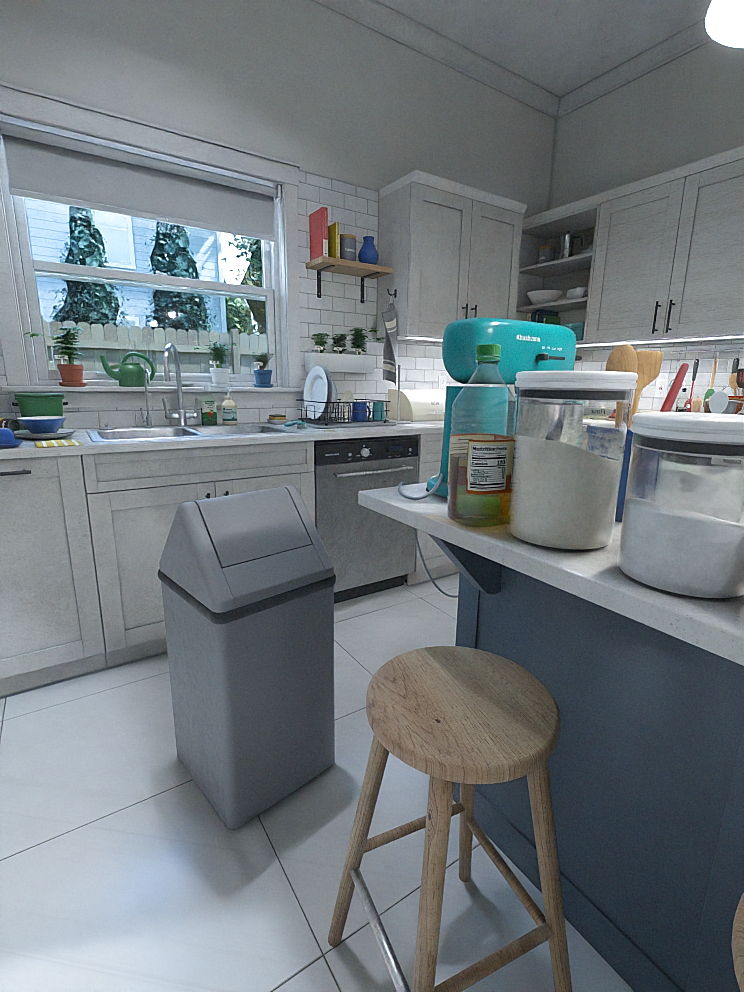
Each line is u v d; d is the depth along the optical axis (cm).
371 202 273.0
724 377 270.9
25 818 127.6
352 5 243.4
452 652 90.9
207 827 125.8
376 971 95.7
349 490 232.5
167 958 97.3
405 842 122.6
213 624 110.9
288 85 237.5
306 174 250.1
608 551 68.7
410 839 123.4
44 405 192.7
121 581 183.7
